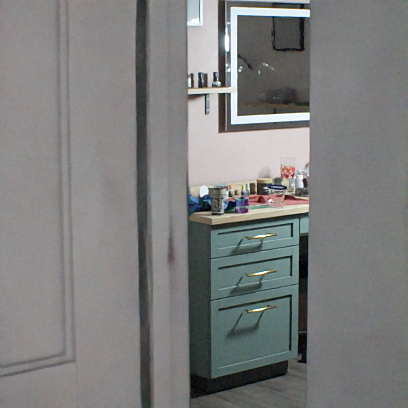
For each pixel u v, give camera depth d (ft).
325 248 9.829
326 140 9.687
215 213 14.884
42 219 4.834
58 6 4.752
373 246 9.337
